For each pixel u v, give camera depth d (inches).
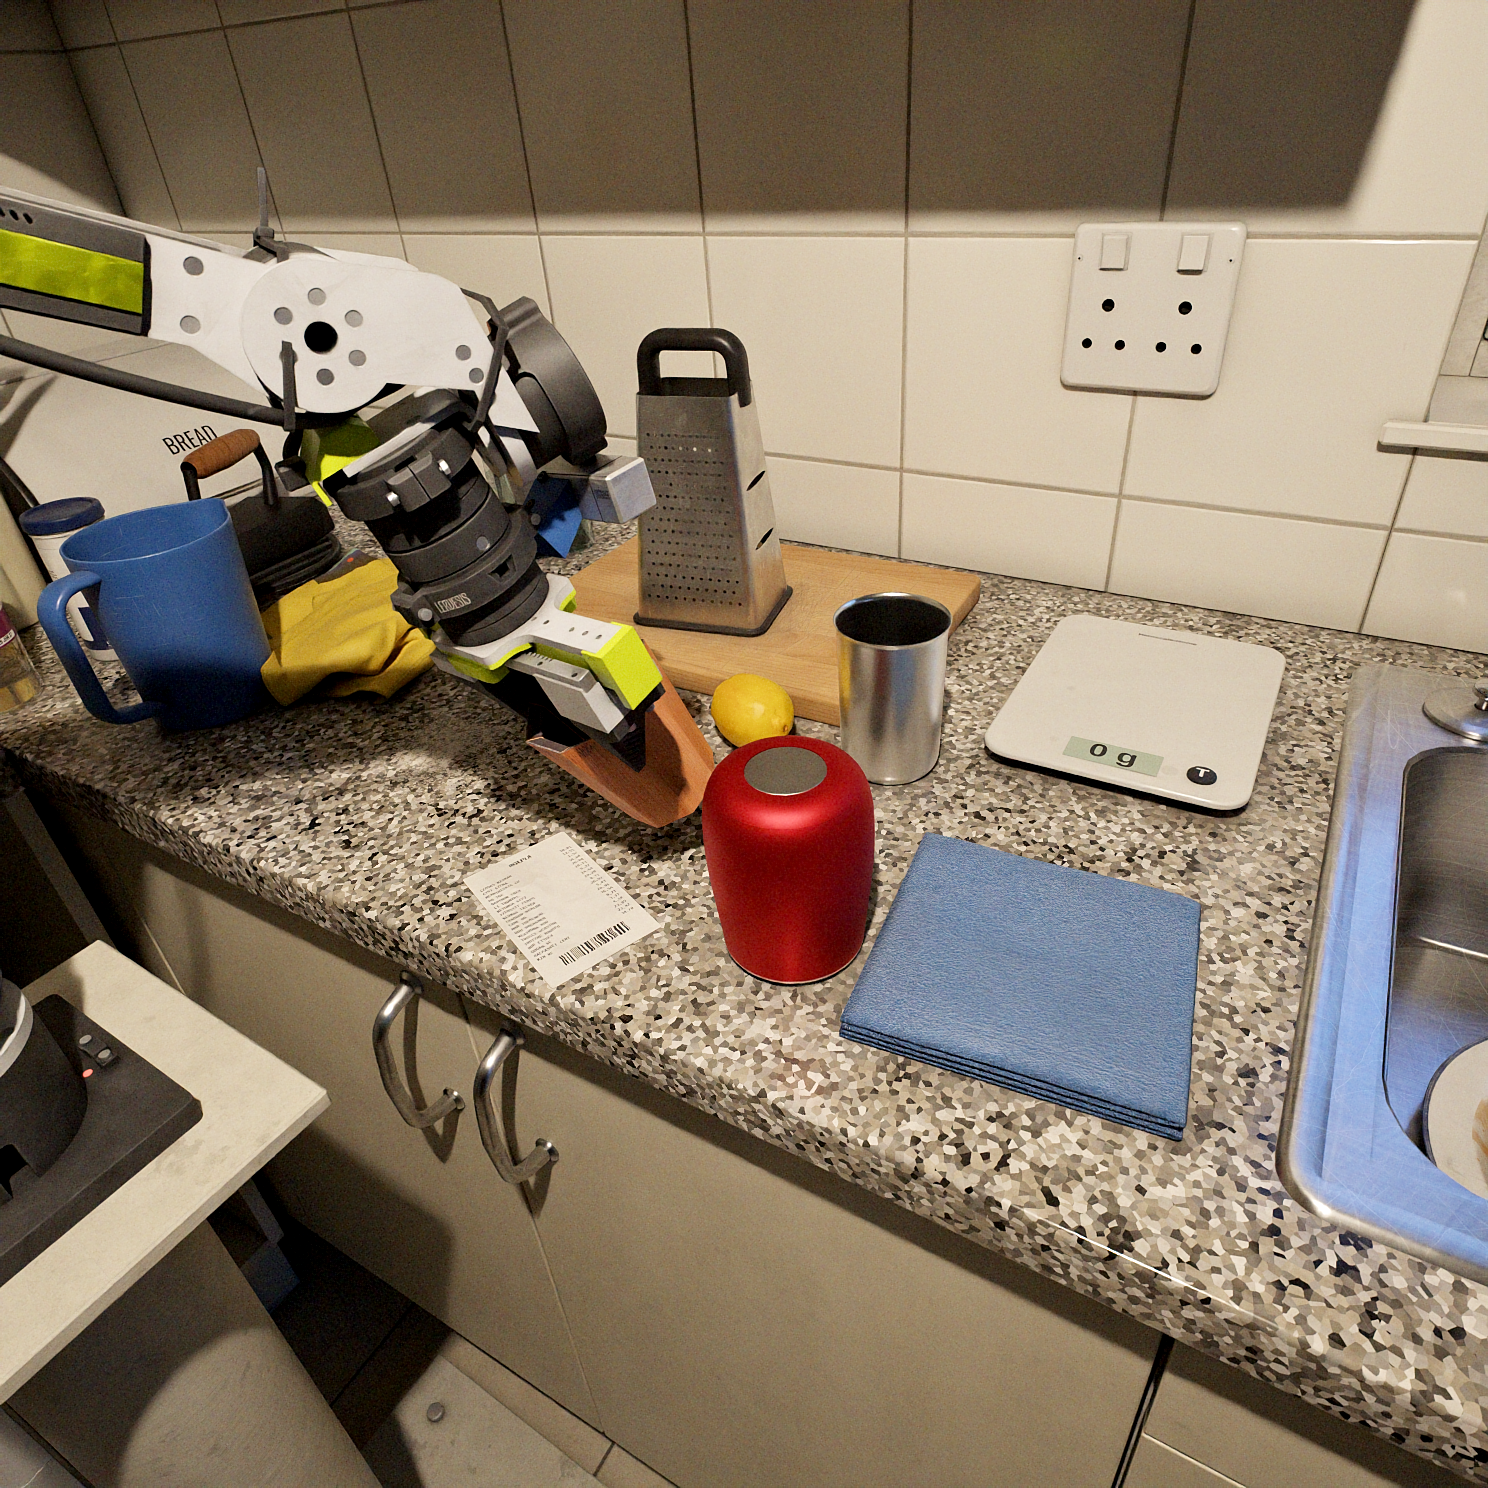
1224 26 25.59
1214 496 31.51
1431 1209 15.89
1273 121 26.05
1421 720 27.15
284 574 39.74
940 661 24.62
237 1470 23.85
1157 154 27.70
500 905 23.42
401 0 37.19
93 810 29.80
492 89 37.15
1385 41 24.20
